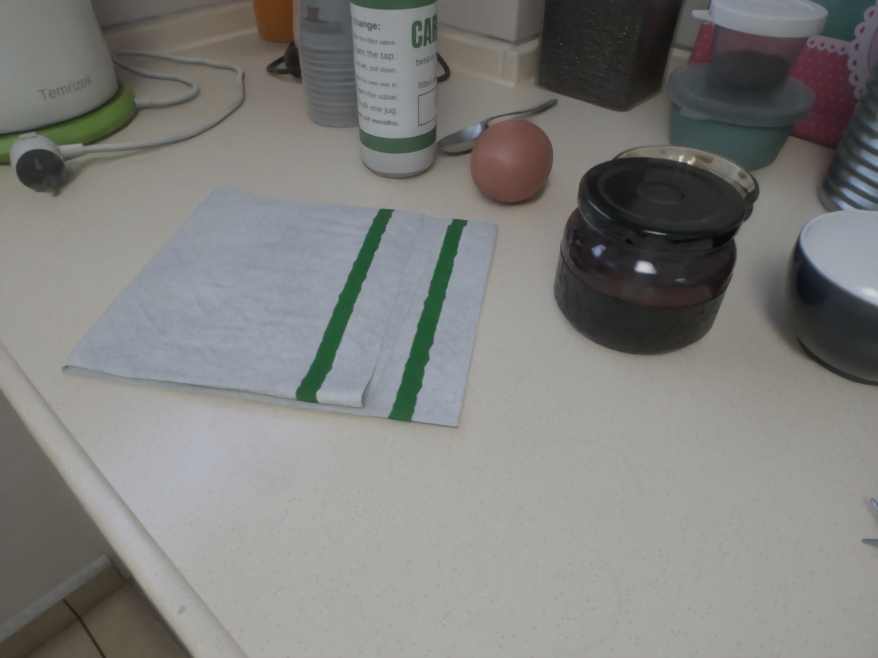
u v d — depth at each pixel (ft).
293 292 1.247
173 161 1.729
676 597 0.786
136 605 3.674
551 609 0.775
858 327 0.958
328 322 1.177
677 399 1.046
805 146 1.810
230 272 1.300
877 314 0.929
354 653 0.735
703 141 1.658
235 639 0.747
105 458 0.952
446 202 1.549
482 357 1.124
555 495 0.903
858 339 0.969
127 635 3.539
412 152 1.581
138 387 1.067
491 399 1.047
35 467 2.974
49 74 1.668
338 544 0.844
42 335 1.170
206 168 1.695
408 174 1.626
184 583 0.796
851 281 1.200
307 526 0.865
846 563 0.818
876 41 1.691
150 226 1.467
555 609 0.775
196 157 1.747
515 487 0.914
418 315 1.203
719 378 1.083
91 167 1.705
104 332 1.131
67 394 1.054
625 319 1.059
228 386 1.025
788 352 1.133
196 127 1.907
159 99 2.089
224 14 2.572
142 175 1.666
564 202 1.550
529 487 0.914
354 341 1.136
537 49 2.165
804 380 1.079
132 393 1.057
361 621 0.764
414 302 1.234
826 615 0.765
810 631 0.750
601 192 1.052
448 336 1.157
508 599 0.786
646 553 0.833
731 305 1.238
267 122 1.932
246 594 0.790
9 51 1.583
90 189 1.609
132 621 3.601
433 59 1.475
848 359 1.010
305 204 1.525
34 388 1.060
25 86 1.642
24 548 3.136
